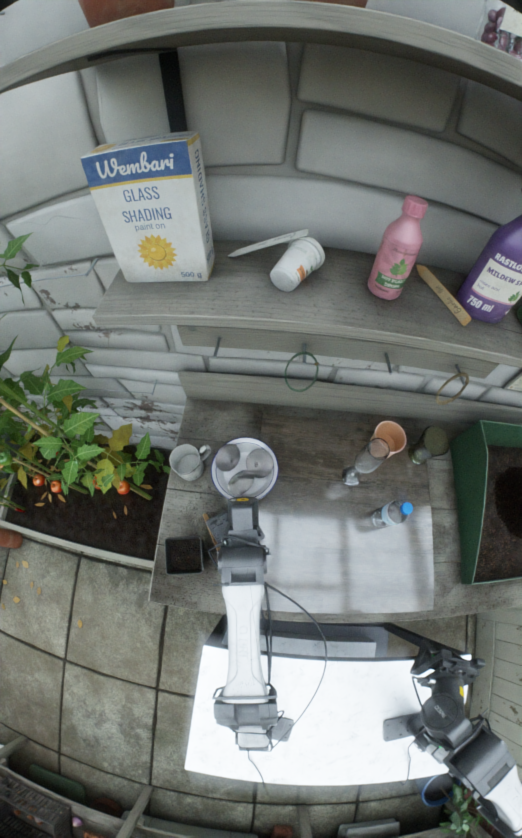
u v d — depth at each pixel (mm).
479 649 1162
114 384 962
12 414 701
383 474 807
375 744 510
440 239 397
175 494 789
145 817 750
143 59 200
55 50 94
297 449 842
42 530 1297
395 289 370
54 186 353
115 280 416
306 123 276
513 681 856
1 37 120
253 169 354
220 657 635
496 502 737
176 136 236
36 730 964
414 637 879
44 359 844
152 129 289
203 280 404
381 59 186
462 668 321
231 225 438
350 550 719
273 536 738
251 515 492
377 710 557
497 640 1068
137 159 241
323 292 395
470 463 726
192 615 1357
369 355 668
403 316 378
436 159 283
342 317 373
